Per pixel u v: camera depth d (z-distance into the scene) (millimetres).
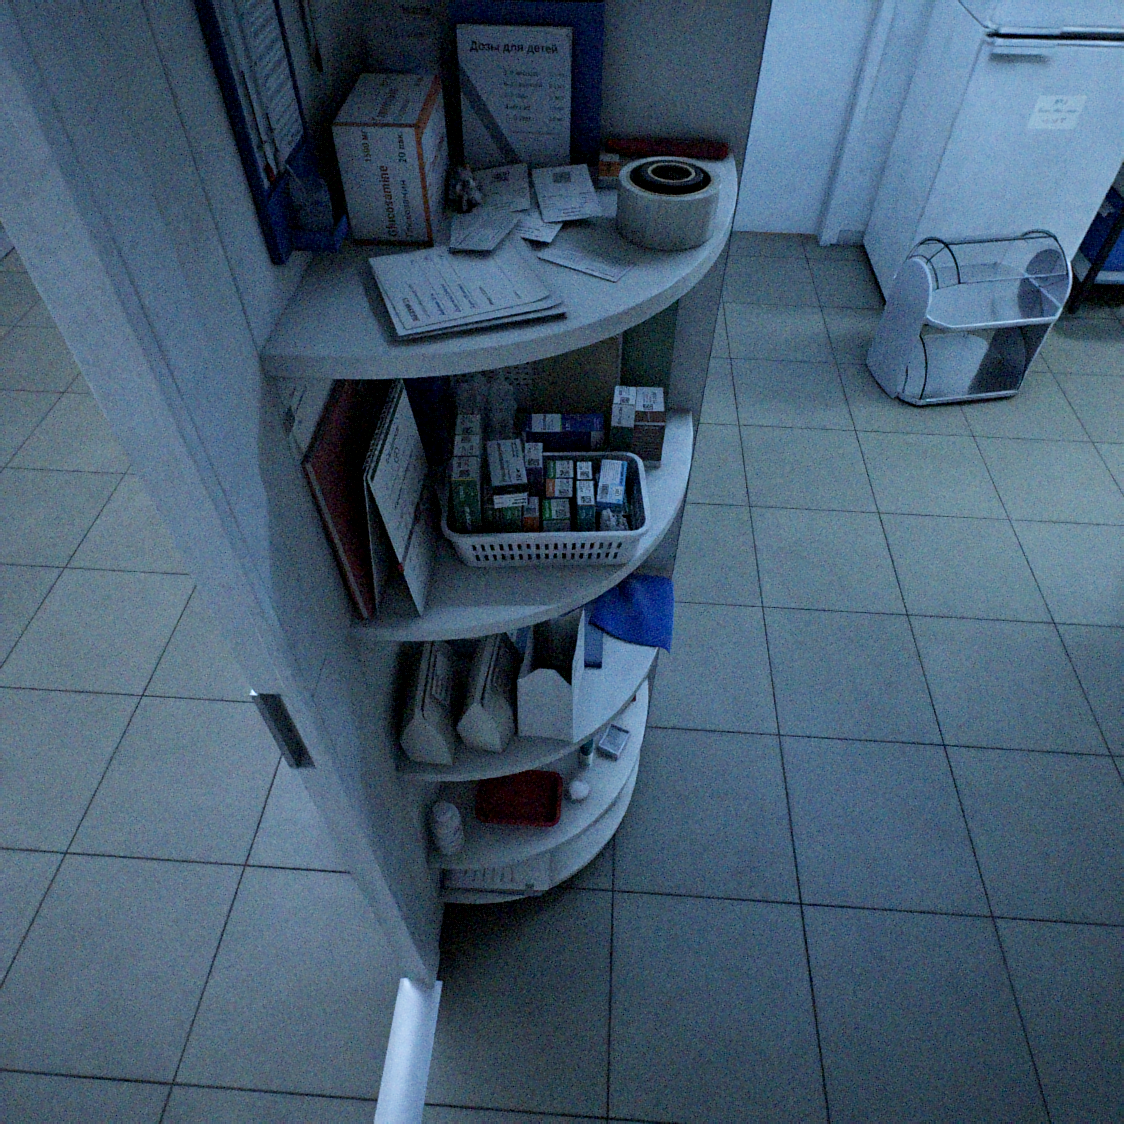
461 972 1575
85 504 2439
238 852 1729
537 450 932
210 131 527
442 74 850
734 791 1835
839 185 3380
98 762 1868
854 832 1773
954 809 1811
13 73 346
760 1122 1417
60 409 2748
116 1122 1407
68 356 2958
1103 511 2463
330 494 764
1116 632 2151
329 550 811
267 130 594
